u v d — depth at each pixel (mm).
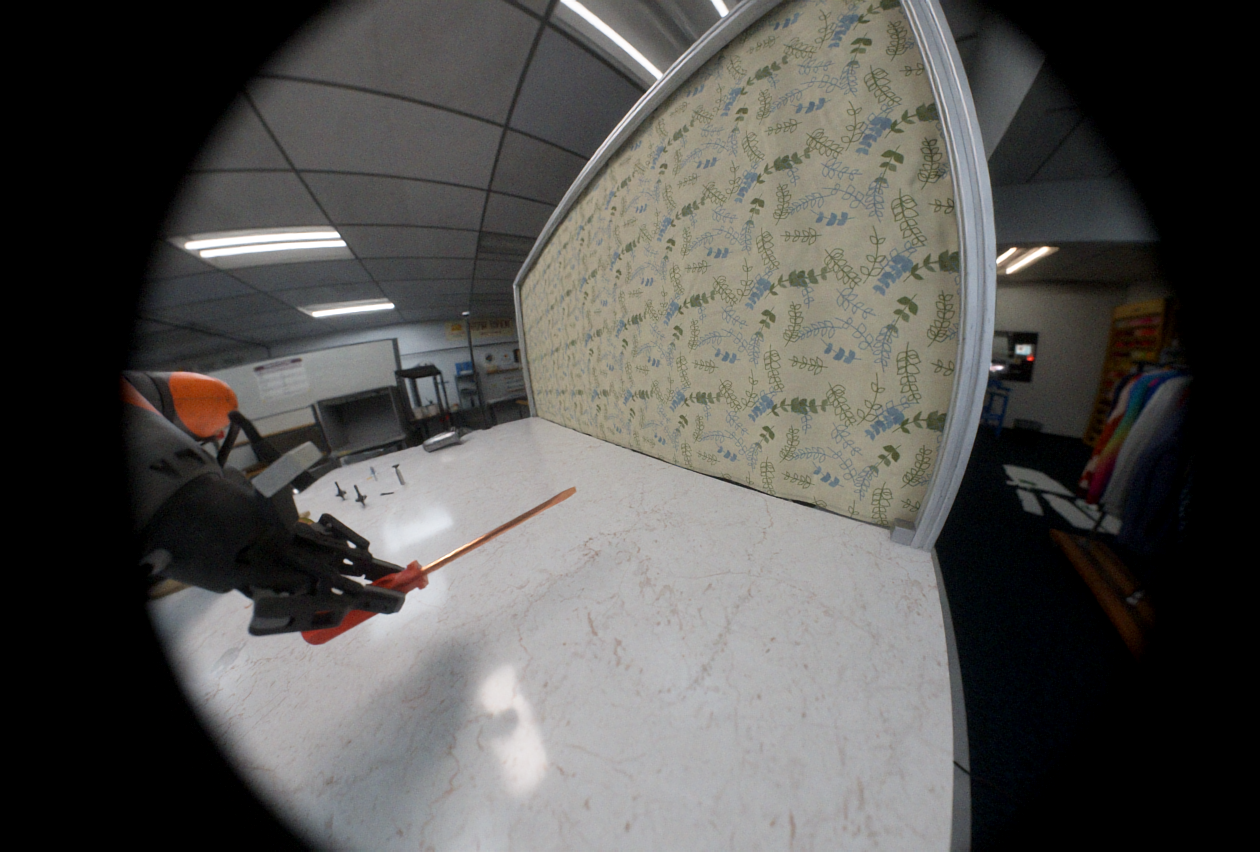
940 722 63
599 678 151
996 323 2044
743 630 187
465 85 423
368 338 2544
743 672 148
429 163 729
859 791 51
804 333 312
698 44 182
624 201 483
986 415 2150
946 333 176
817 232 249
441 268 1899
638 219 473
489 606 214
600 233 580
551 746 96
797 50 133
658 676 153
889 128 126
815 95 158
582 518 400
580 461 670
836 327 278
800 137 202
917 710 77
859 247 217
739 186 296
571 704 128
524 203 1378
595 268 648
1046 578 442
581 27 338
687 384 506
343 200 634
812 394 331
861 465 291
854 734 82
